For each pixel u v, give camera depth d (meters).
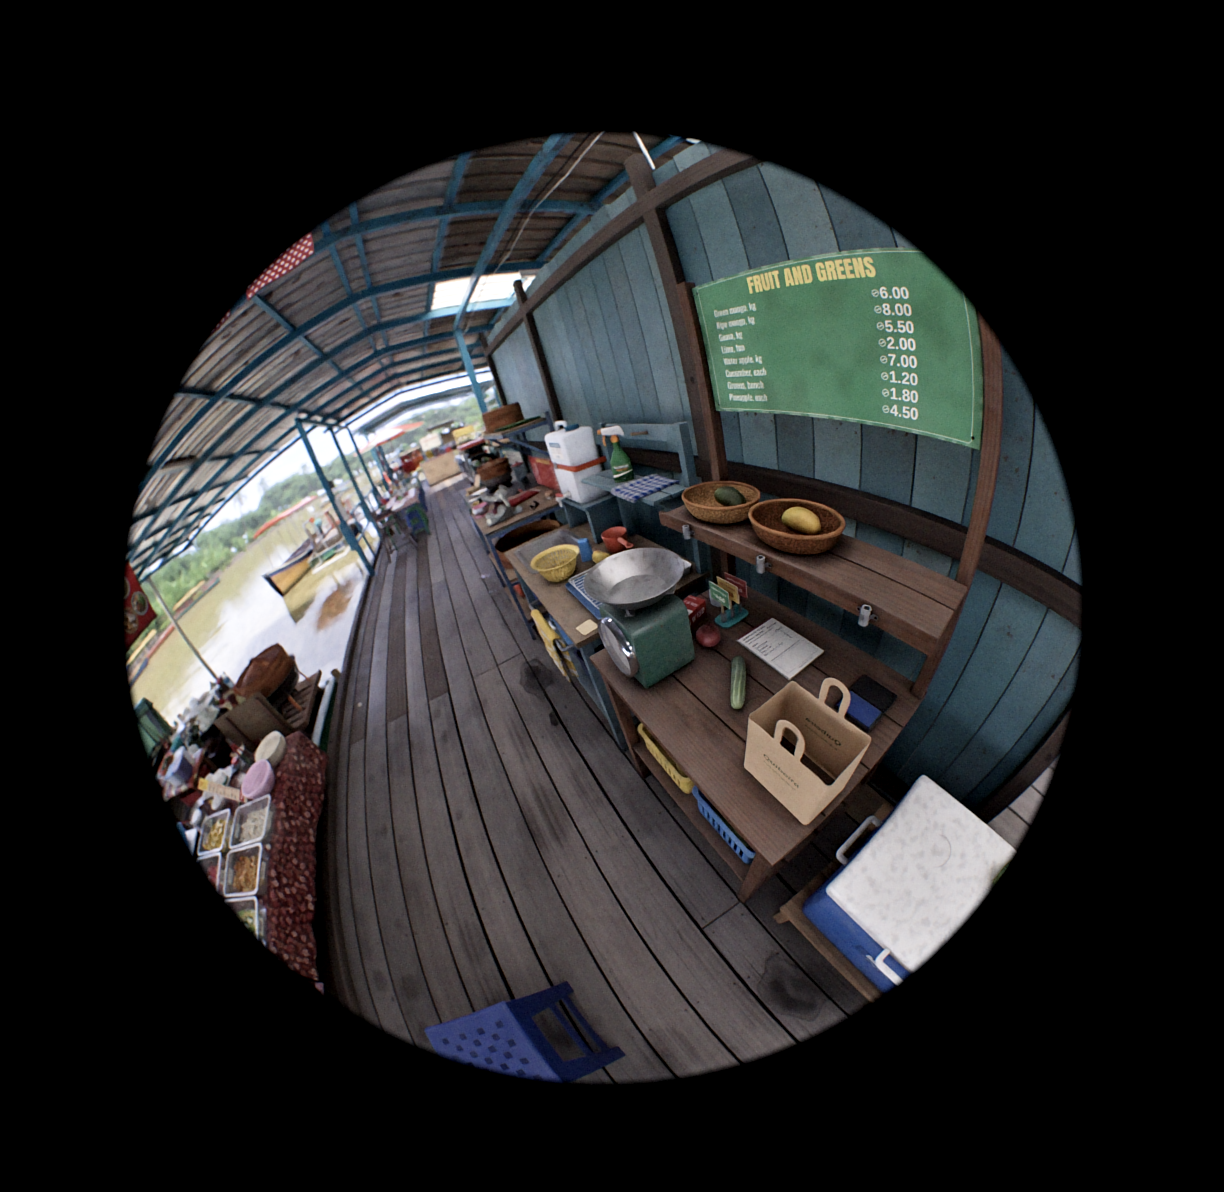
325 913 1.041
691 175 0.484
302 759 1.538
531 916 1.093
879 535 0.777
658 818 1.353
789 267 0.458
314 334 1.896
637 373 1.325
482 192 1.022
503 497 2.110
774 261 0.573
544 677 2.238
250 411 2.182
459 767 1.797
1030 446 0.311
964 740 0.683
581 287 1.260
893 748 0.978
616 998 0.776
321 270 1.116
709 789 0.684
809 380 0.601
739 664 0.890
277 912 0.738
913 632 0.443
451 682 2.413
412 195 0.831
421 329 3.261
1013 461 0.365
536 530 2.819
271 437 3.622
